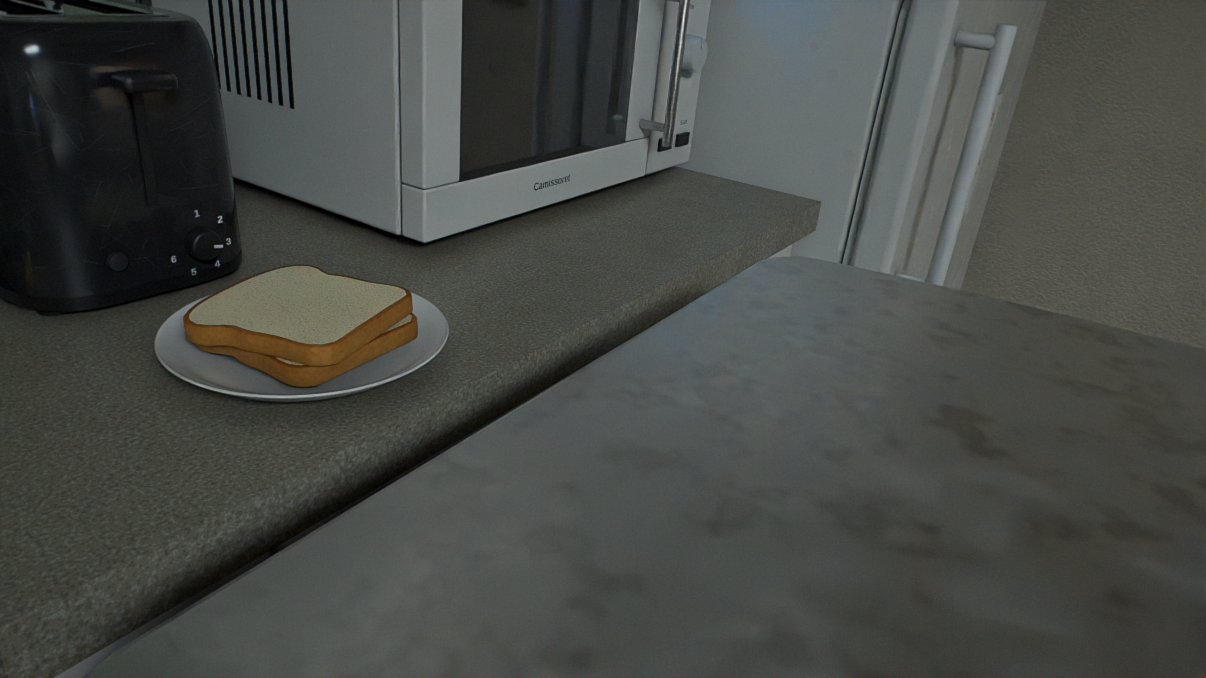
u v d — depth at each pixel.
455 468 0.344
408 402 0.503
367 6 0.668
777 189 1.088
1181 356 0.525
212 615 0.260
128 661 0.242
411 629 0.263
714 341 0.481
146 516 0.388
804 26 1.003
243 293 0.532
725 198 1.000
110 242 0.557
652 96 0.961
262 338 0.480
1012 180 1.820
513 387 0.574
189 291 0.620
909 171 0.989
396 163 0.707
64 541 0.368
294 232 0.756
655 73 0.951
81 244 0.544
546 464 0.352
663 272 0.748
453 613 0.270
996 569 0.316
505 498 0.328
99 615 0.357
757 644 0.270
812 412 0.415
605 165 0.923
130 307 0.586
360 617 0.265
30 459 0.419
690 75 1.022
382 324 0.515
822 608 0.288
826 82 1.009
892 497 0.353
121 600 0.363
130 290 0.577
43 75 0.500
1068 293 1.827
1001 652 0.277
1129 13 1.613
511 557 0.297
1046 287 1.849
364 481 0.474
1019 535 0.337
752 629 0.276
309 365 0.476
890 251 1.032
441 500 0.324
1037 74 1.731
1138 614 0.300
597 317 0.644
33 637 0.334
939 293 0.590
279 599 0.269
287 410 0.483
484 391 0.546
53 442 0.434
